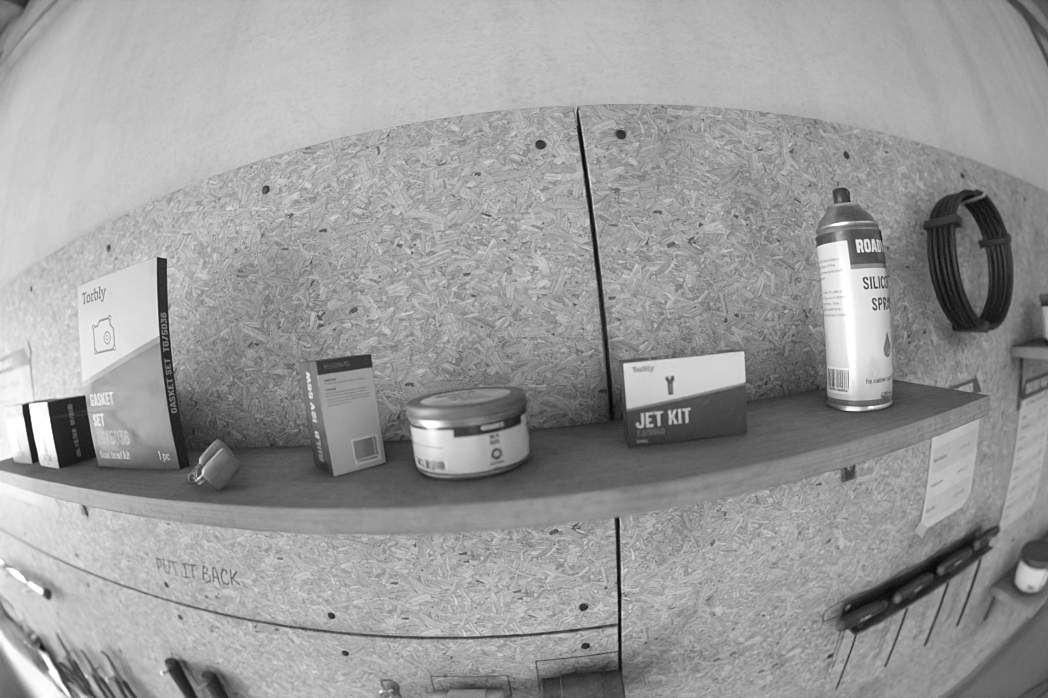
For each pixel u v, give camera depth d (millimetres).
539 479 261
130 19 396
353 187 386
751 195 386
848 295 285
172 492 248
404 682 419
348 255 390
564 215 388
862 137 379
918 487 405
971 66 395
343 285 392
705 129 382
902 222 385
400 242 390
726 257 390
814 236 387
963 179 379
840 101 411
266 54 409
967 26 385
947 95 403
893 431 228
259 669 422
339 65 412
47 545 420
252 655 420
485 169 385
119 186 418
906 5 391
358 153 384
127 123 412
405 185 386
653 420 300
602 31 409
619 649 453
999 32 377
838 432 251
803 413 316
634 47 410
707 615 413
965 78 398
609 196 387
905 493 405
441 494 248
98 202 419
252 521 232
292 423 400
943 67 399
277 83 412
